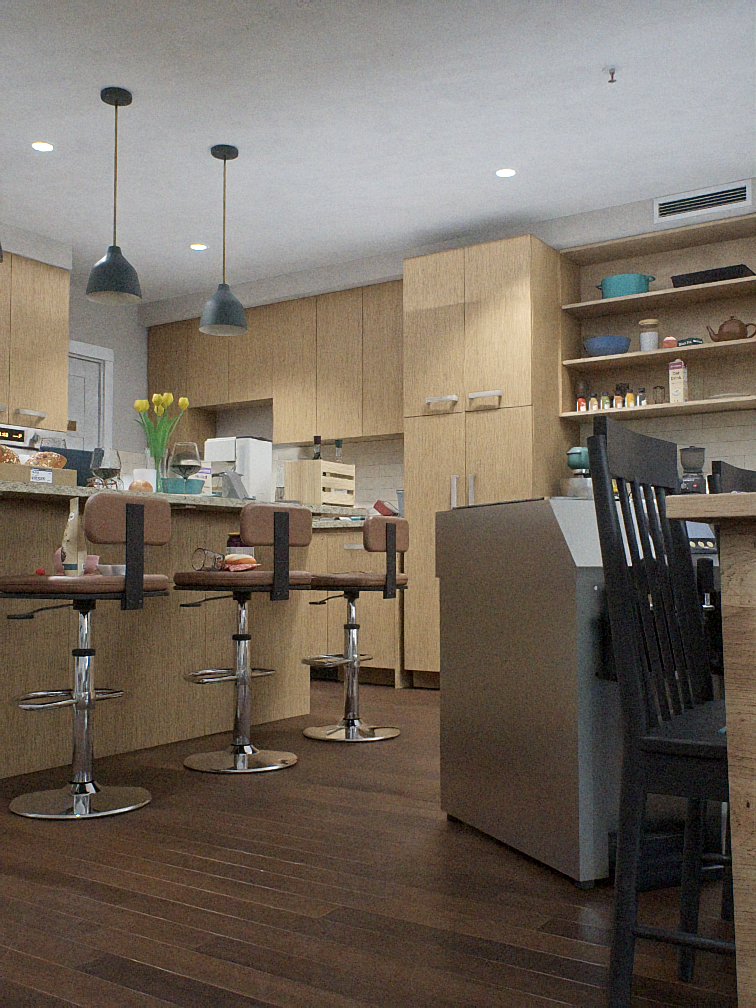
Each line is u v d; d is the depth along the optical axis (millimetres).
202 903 1961
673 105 3919
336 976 1614
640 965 1657
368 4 3207
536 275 5047
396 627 5332
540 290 5084
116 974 1623
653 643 1401
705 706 1528
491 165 4508
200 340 6695
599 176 4639
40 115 3999
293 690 4347
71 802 2678
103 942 1760
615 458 1382
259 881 2096
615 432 1386
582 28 3353
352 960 1679
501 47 3476
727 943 1217
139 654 3599
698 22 3317
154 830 2498
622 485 1431
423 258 5339
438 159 4441
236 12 3253
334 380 6056
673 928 1824
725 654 1049
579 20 3304
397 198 4915
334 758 3414
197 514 3874
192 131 4149
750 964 1027
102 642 3456
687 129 4137
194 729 3824
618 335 5368
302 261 5940
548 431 5116
